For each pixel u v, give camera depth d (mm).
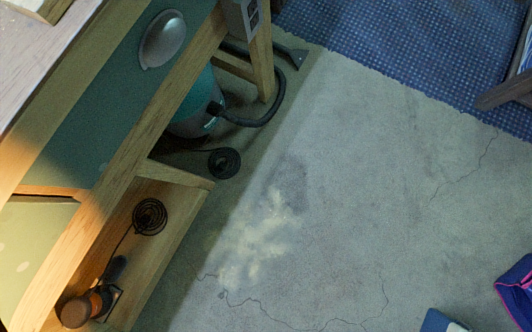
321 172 1090
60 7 212
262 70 871
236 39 1226
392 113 1141
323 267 1013
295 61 1168
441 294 987
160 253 840
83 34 219
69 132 285
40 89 209
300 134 1125
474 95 1150
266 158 1105
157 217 858
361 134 1122
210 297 995
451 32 1218
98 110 307
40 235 315
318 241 1033
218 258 1024
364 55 1197
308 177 1086
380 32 1221
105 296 776
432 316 931
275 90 1169
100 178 393
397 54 1196
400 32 1220
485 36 1212
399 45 1206
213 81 839
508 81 980
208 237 1041
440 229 1037
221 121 1142
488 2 1251
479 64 1182
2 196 219
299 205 1063
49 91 215
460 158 1096
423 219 1045
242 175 1091
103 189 412
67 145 291
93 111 302
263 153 1110
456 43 1205
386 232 1037
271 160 1103
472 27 1223
